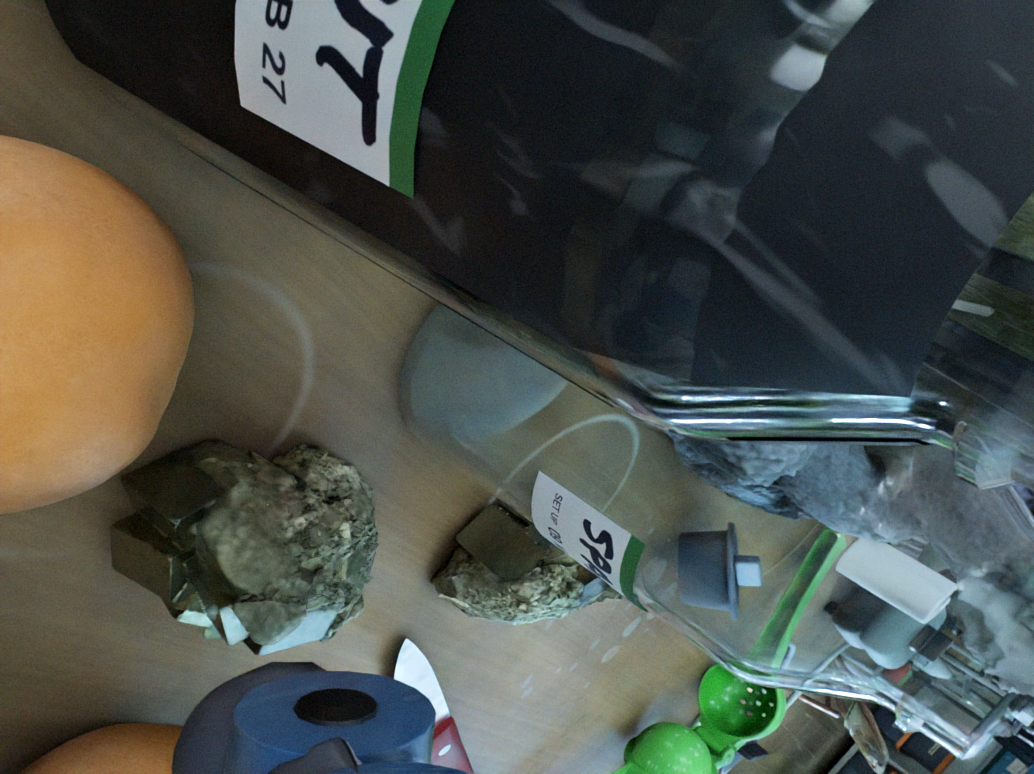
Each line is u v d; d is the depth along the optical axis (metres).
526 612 0.358
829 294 0.091
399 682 0.119
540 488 0.253
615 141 0.091
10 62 0.170
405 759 0.104
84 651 0.272
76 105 0.181
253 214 0.220
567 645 0.521
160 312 0.143
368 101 0.112
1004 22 0.082
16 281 0.128
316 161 0.127
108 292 0.136
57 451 0.138
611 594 0.373
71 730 0.289
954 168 0.084
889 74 0.083
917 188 0.085
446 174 0.108
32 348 0.130
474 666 0.455
